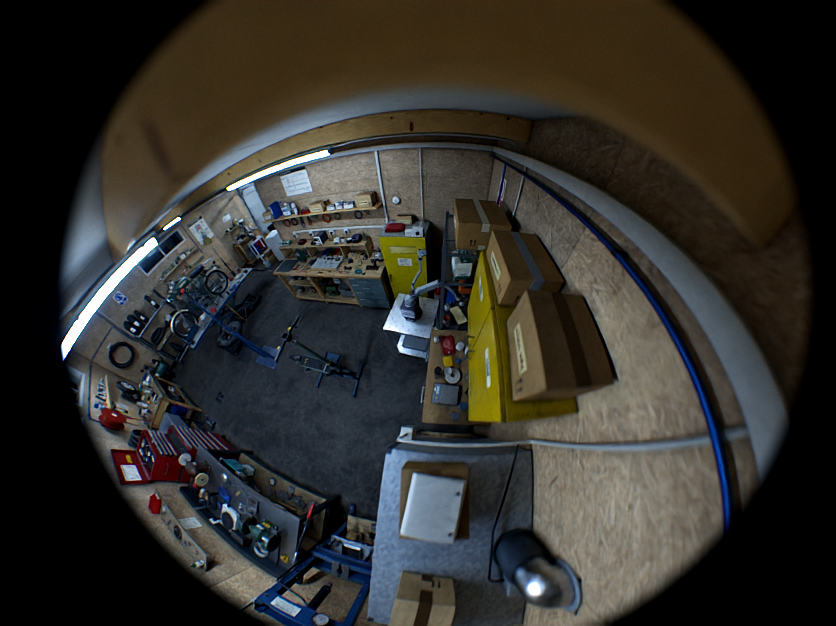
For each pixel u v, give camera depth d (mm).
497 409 461
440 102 559
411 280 2630
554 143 560
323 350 2486
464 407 1264
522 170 952
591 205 390
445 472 463
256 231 3991
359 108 536
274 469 1154
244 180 923
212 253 2766
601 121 57
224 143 50
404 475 450
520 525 341
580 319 420
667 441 113
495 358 564
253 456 1169
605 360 331
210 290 1952
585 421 363
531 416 417
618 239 335
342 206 2043
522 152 913
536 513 356
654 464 117
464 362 1598
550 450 467
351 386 2152
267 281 3559
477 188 1939
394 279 2640
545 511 324
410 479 440
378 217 2325
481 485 495
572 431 400
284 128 489
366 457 1537
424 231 2133
